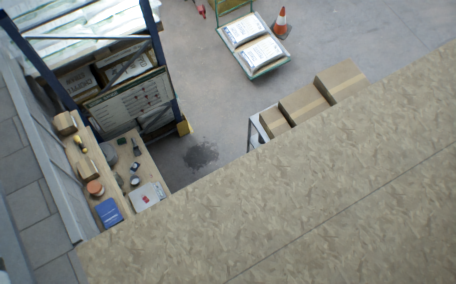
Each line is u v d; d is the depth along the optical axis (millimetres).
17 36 2808
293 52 5988
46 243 2346
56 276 2274
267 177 2492
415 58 5928
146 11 3254
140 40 3708
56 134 3539
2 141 2603
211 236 2354
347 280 2252
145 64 4094
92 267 2291
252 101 5670
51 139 3240
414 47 6004
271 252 2315
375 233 2353
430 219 2382
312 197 2440
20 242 2218
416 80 2755
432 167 2509
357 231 2358
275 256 2307
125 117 4348
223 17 6254
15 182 2494
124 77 4034
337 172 2501
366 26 6163
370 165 2517
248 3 6336
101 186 3246
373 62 5907
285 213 2403
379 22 6191
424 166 2512
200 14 6281
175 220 2393
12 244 2188
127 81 4059
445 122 2629
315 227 2369
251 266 2286
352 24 6180
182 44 6061
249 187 2468
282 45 6039
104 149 4233
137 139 4497
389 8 6295
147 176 4326
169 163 5316
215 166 5294
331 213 2401
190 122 5549
